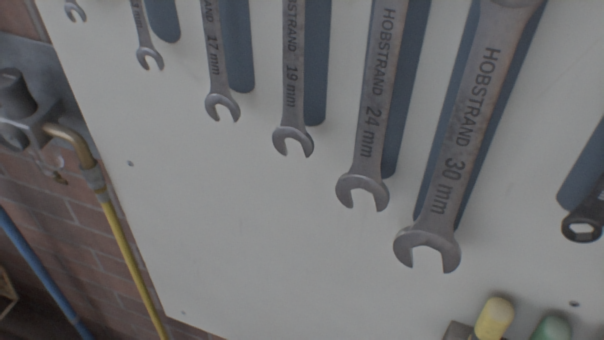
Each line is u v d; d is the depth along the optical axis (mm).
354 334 799
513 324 621
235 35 465
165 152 640
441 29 387
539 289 558
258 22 446
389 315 717
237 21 453
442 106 435
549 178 448
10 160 910
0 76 633
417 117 454
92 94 611
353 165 470
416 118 455
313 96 482
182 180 671
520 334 631
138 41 518
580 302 548
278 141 488
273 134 484
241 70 493
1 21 643
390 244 600
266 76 487
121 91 586
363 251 631
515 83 396
